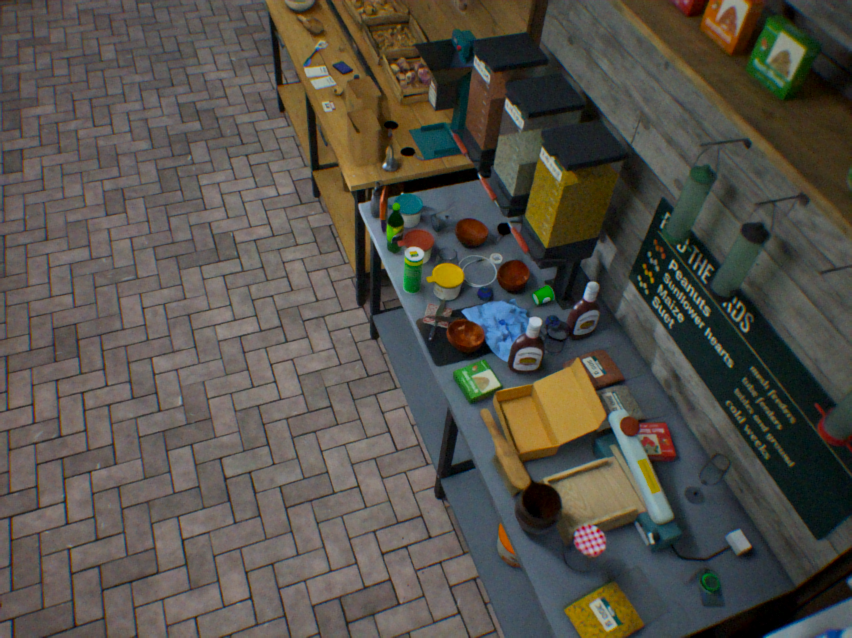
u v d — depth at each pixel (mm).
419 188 3994
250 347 3489
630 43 2156
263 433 3198
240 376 3380
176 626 2668
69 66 4864
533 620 2568
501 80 2524
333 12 3873
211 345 3482
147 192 4129
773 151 1376
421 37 3667
